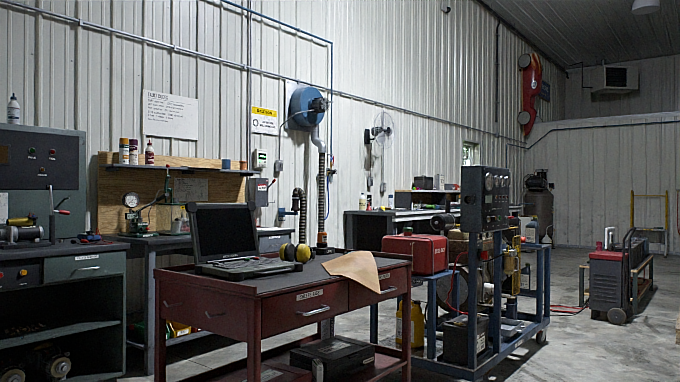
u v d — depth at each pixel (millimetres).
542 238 10761
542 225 10690
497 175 2872
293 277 1686
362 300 1842
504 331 3319
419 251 3004
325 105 5167
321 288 1649
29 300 3218
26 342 2602
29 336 2671
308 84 5422
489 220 2784
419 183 7212
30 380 2868
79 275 2786
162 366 1718
